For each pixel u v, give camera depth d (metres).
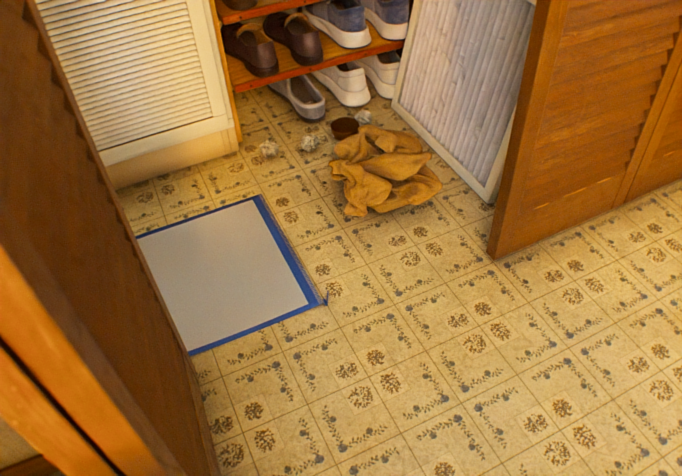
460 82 1.233
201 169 1.355
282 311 1.045
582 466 0.813
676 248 1.109
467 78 1.208
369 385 0.929
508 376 0.928
